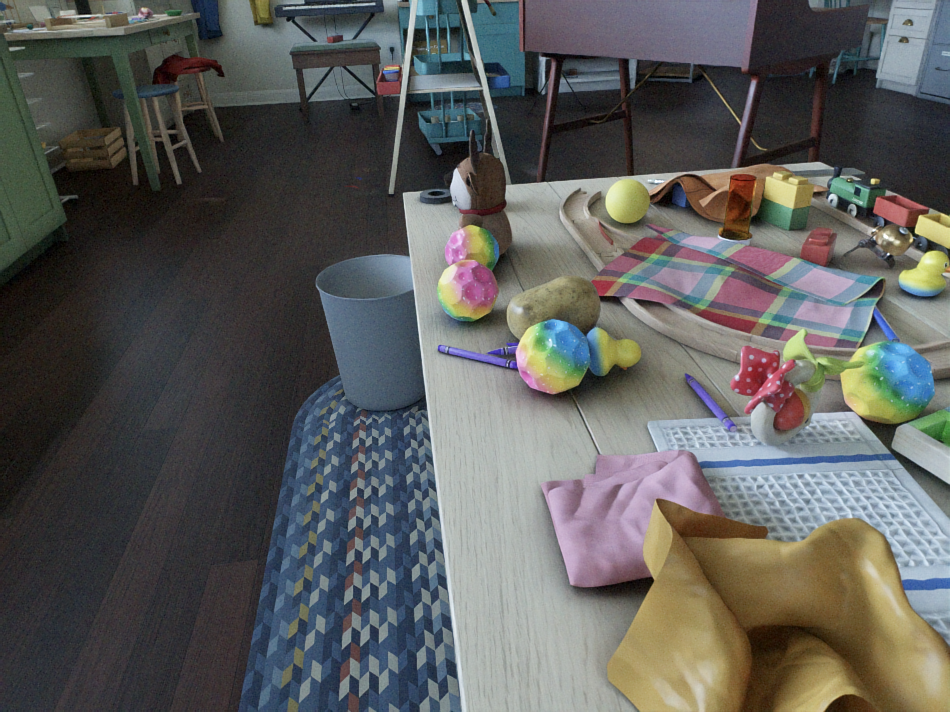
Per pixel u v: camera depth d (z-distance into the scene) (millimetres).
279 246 2647
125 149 4158
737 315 756
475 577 446
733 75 6131
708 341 686
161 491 1390
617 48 2356
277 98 5746
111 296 2282
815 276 827
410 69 5416
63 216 2753
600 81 5668
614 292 799
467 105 5265
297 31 5538
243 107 5637
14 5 3676
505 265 916
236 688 995
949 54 4537
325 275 1584
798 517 477
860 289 789
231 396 1699
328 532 1261
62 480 1434
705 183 1108
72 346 1972
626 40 2318
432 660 1018
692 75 5838
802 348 532
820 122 2477
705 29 2087
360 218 2915
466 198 886
